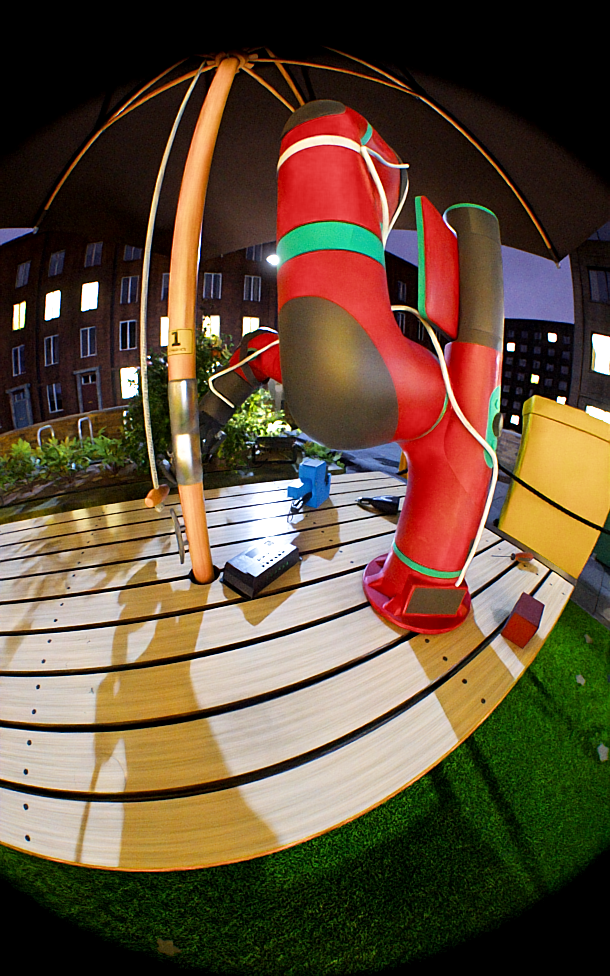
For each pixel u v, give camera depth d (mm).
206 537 413
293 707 251
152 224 194
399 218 608
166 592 405
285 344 199
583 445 994
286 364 208
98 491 1029
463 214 141
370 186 117
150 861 75
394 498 704
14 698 169
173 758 181
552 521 1283
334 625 364
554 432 1131
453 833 335
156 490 375
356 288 155
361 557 519
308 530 620
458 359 246
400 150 263
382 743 206
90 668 254
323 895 221
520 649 284
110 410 4792
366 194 118
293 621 371
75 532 547
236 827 127
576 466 1069
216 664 297
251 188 557
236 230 828
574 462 1074
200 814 133
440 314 200
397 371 189
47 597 345
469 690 246
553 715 593
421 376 215
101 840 76
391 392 195
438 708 234
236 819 134
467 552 315
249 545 545
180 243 205
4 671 194
